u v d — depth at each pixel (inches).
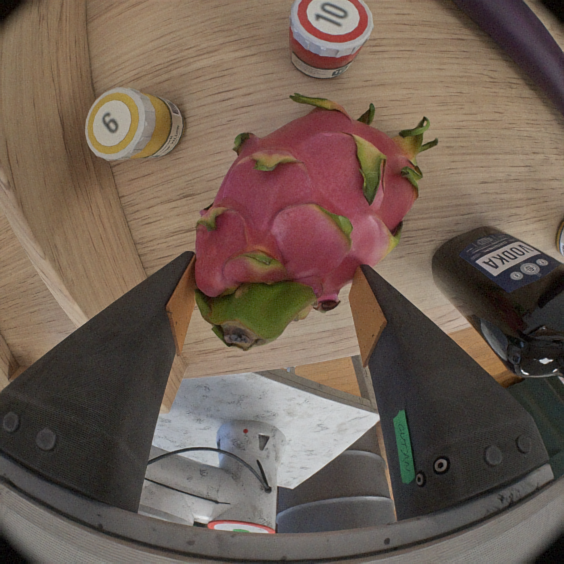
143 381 2.09
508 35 3.22
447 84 4.97
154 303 2.63
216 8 4.38
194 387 19.02
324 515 37.12
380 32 4.57
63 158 4.27
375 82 5.14
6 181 2.87
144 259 7.04
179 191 6.30
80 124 4.73
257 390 18.88
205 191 6.31
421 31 4.42
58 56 3.52
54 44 3.26
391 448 2.21
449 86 4.98
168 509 12.23
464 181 5.96
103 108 3.65
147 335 2.30
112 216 5.96
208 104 5.46
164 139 4.85
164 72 5.07
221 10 4.42
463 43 4.38
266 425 20.26
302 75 5.16
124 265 6.24
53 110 3.79
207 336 7.99
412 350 2.38
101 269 5.35
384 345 2.77
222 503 13.84
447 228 6.49
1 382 7.92
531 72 3.79
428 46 4.58
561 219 6.07
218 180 6.20
